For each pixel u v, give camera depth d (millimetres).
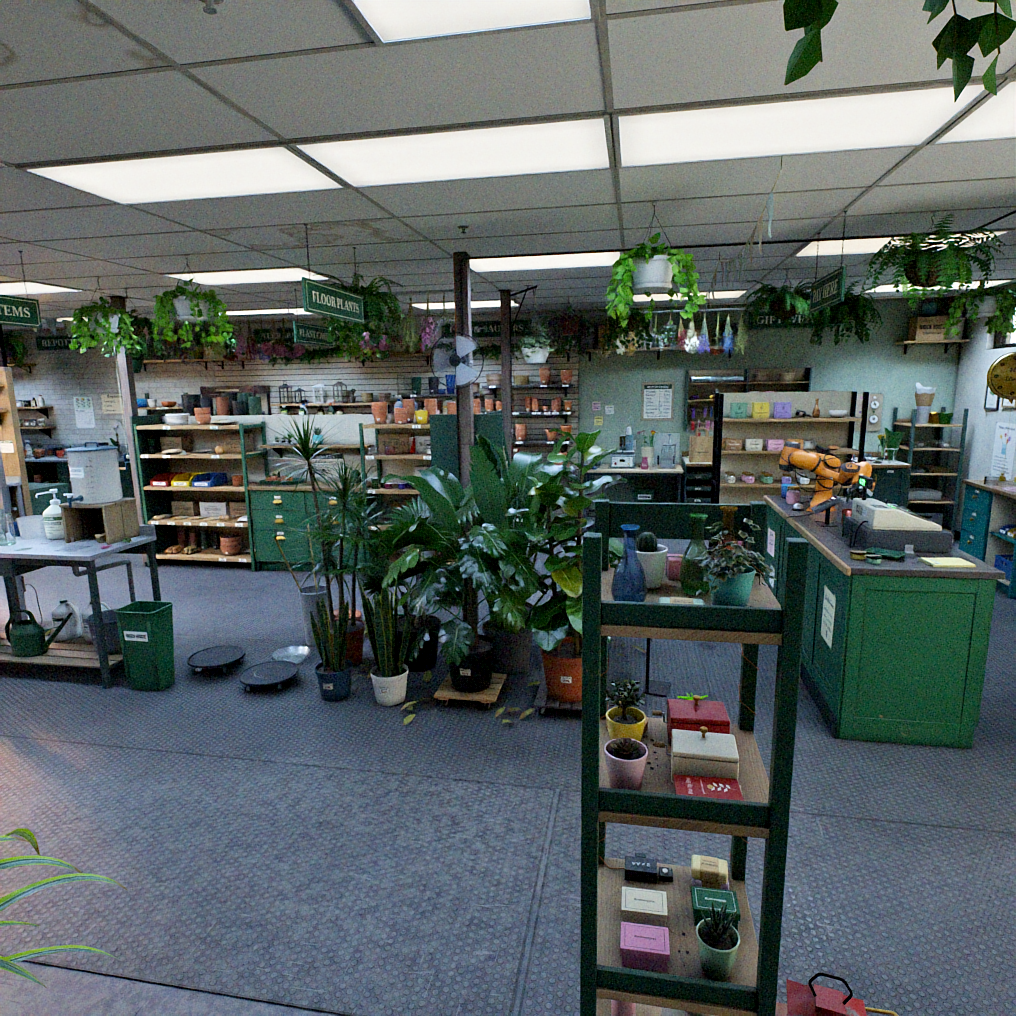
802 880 2476
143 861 2631
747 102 2227
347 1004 2007
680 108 2267
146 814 2924
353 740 3520
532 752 3378
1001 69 2043
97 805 2993
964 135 2567
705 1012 1120
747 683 1315
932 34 1829
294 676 4145
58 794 3079
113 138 2485
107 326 5353
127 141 2517
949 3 1679
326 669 3983
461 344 4607
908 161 2891
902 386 7905
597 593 1015
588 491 3591
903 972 2085
